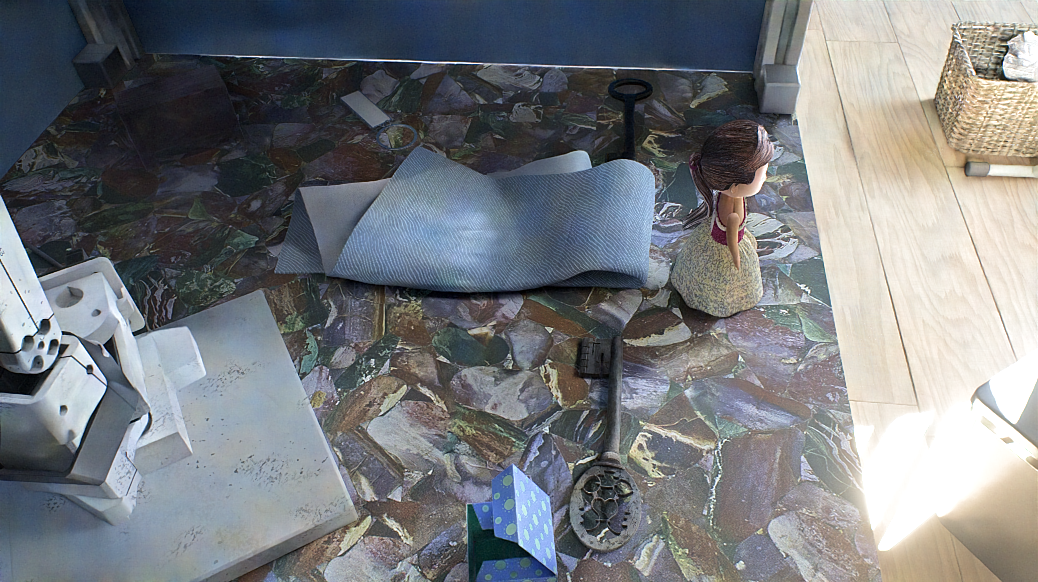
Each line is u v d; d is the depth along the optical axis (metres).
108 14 0.672
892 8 2.307
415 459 0.424
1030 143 1.789
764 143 0.413
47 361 0.305
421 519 0.400
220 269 0.529
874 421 1.354
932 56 2.125
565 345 0.473
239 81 0.688
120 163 0.614
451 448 0.428
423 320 0.491
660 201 0.559
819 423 0.429
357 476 0.418
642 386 0.451
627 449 0.423
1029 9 2.274
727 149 0.412
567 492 0.407
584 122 0.627
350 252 0.488
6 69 0.604
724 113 0.628
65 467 0.341
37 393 0.304
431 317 0.493
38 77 0.638
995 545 1.129
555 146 0.607
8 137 0.611
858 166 1.822
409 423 0.440
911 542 1.205
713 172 0.420
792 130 0.610
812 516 0.393
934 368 1.425
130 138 0.636
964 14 2.268
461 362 0.467
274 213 0.566
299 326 0.492
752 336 0.472
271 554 0.382
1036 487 1.008
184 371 0.437
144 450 0.395
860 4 2.331
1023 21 2.230
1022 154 1.813
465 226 0.520
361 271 0.491
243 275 0.524
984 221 1.681
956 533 1.196
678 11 0.636
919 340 1.469
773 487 0.404
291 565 0.386
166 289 0.518
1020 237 1.644
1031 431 0.977
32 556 0.378
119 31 0.688
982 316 1.503
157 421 0.402
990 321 1.494
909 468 1.290
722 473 0.411
